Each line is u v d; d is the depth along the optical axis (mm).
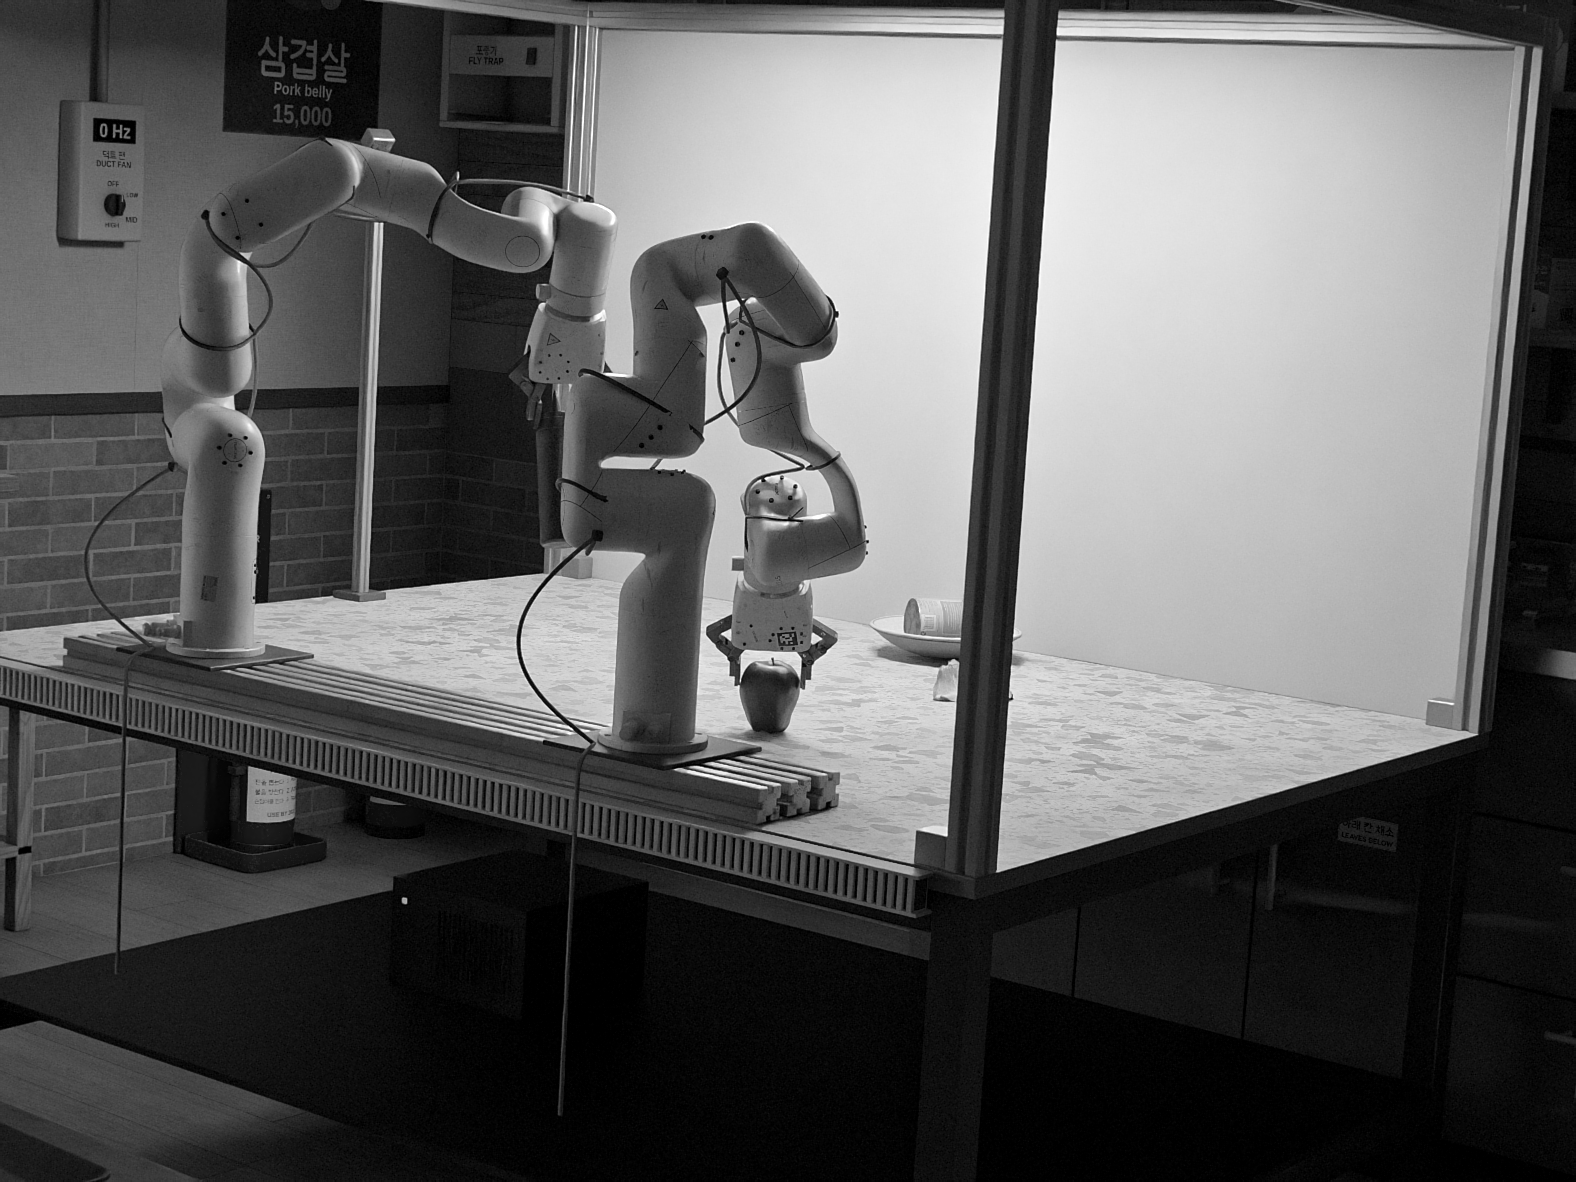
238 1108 4311
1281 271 4102
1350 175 4027
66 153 5385
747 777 3156
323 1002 4069
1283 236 4096
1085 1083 3910
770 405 3354
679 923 4619
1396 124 3980
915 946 4756
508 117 6101
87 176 5375
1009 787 3387
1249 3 4960
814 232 4589
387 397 6139
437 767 3328
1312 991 4298
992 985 4368
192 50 5616
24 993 4024
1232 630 4192
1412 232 3978
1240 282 4142
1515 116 3835
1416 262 3978
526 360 3742
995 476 2876
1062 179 4307
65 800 5617
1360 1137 3815
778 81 4610
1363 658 4070
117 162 5424
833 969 4403
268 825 5789
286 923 4474
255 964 4238
